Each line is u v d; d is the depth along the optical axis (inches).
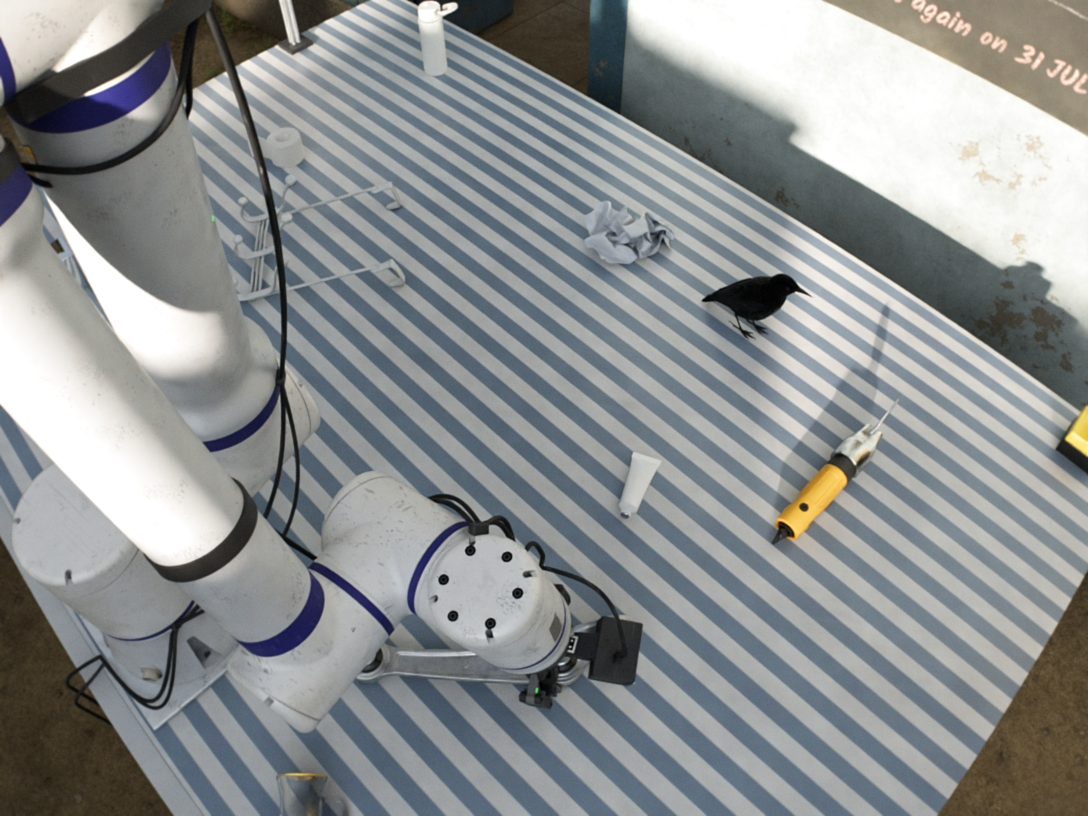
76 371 18.05
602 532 43.08
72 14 15.39
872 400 47.74
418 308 51.80
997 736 62.77
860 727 37.06
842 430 46.56
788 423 46.85
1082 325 58.21
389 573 28.74
